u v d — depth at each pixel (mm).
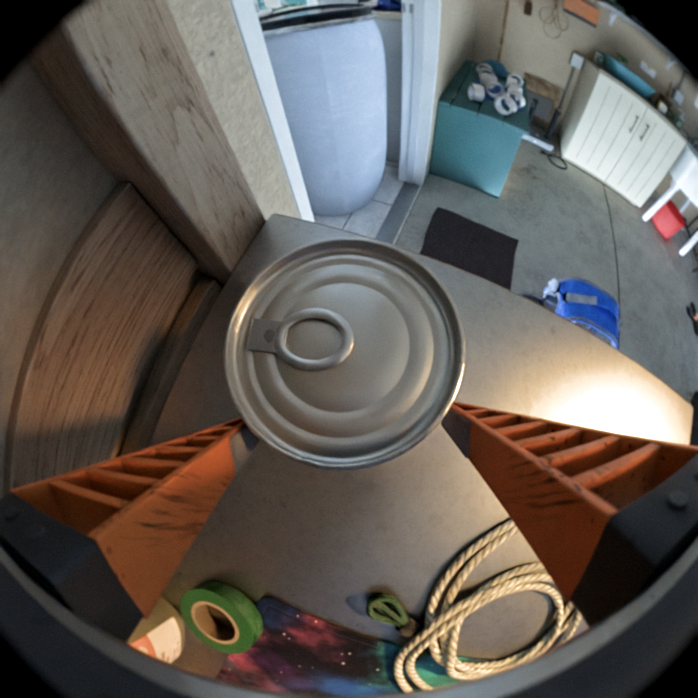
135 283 174
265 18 473
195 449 70
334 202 1170
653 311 1043
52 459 128
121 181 133
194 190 153
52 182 89
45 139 63
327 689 128
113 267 149
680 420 156
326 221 1298
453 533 165
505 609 142
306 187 1082
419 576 159
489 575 153
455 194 1297
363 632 148
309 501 179
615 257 1147
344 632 147
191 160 136
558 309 929
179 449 69
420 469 179
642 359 990
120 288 162
